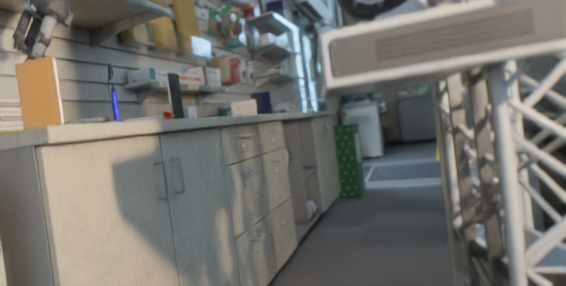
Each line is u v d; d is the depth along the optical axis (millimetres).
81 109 1621
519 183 791
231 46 2974
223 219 1555
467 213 774
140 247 1082
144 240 1101
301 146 3251
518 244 594
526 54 523
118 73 1855
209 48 2765
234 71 2822
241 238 1689
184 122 1303
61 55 1556
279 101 4147
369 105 7204
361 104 7268
